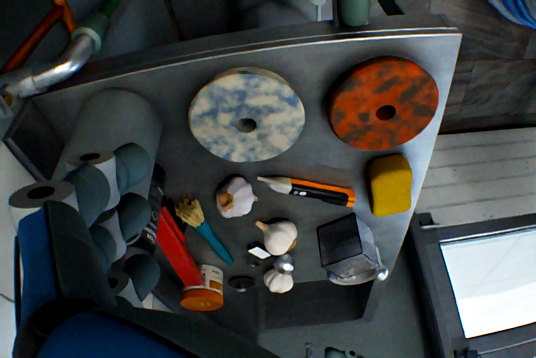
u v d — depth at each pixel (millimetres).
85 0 526
